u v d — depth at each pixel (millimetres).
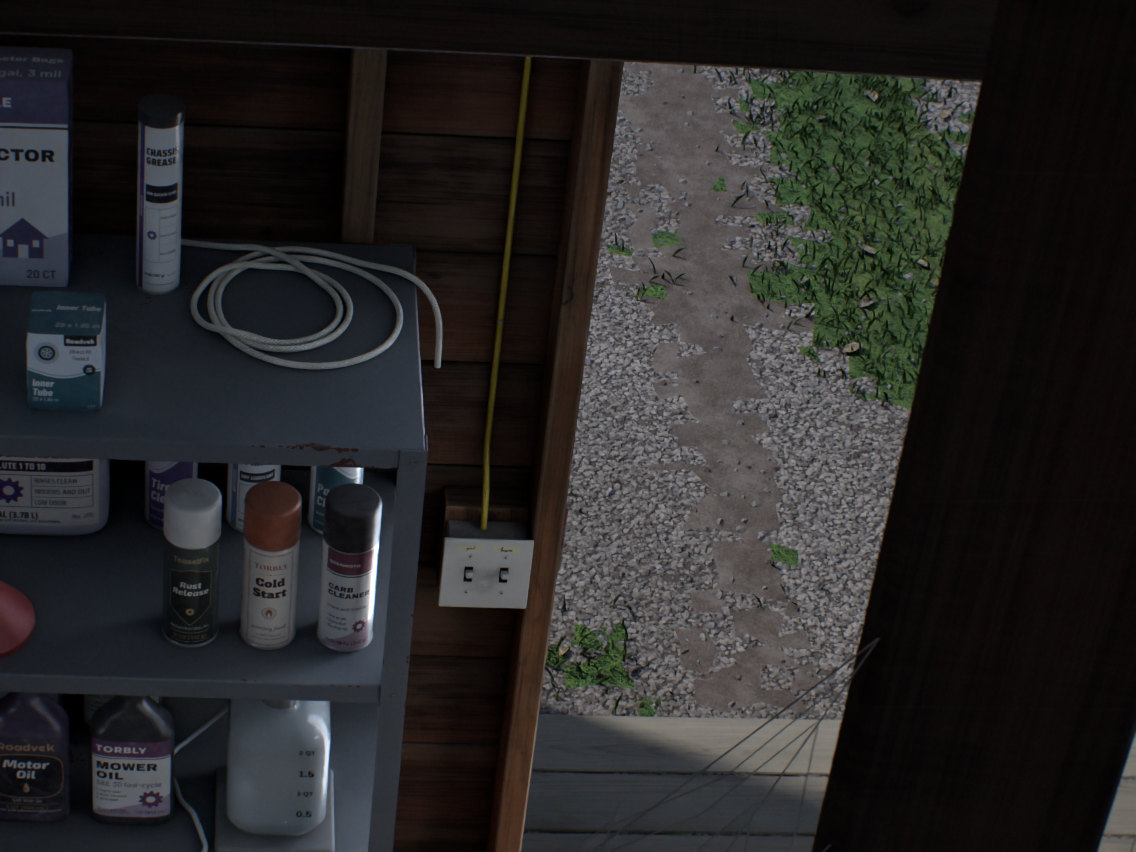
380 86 3091
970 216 708
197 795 3440
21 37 3115
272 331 3055
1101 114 689
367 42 1995
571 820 4912
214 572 3080
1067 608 791
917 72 2046
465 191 3291
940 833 845
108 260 3135
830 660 5342
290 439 2901
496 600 3564
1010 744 823
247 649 3135
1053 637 798
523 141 3257
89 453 2878
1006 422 748
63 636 3119
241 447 2888
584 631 5336
